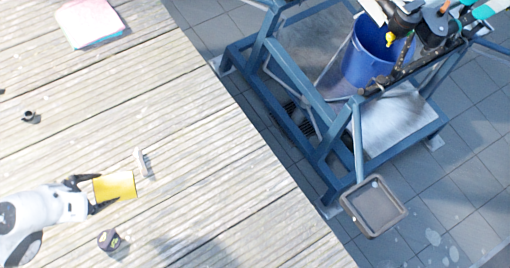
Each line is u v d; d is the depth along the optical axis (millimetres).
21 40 2145
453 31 2237
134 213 1962
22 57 2117
